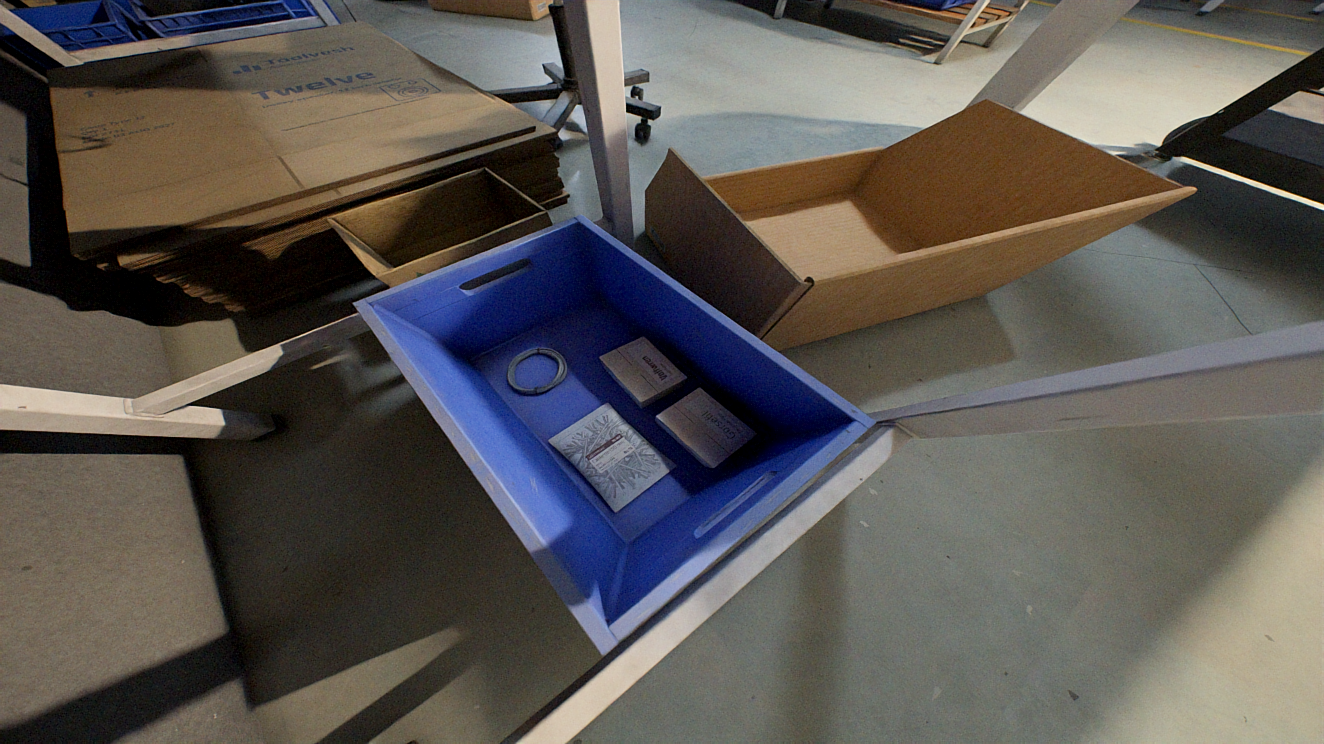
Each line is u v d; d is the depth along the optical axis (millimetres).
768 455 402
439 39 1464
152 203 518
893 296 475
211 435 460
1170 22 1673
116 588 353
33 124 787
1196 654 397
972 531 464
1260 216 845
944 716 368
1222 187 912
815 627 408
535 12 1579
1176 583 434
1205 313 675
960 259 399
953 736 360
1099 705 374
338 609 413
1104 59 1402
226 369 407
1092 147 487
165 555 403
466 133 640
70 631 312
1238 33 1592
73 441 415
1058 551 452
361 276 703
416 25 1558
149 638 345
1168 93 1229
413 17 1619
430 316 446
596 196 867
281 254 588
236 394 564
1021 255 468
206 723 333
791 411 397
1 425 311
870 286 396
